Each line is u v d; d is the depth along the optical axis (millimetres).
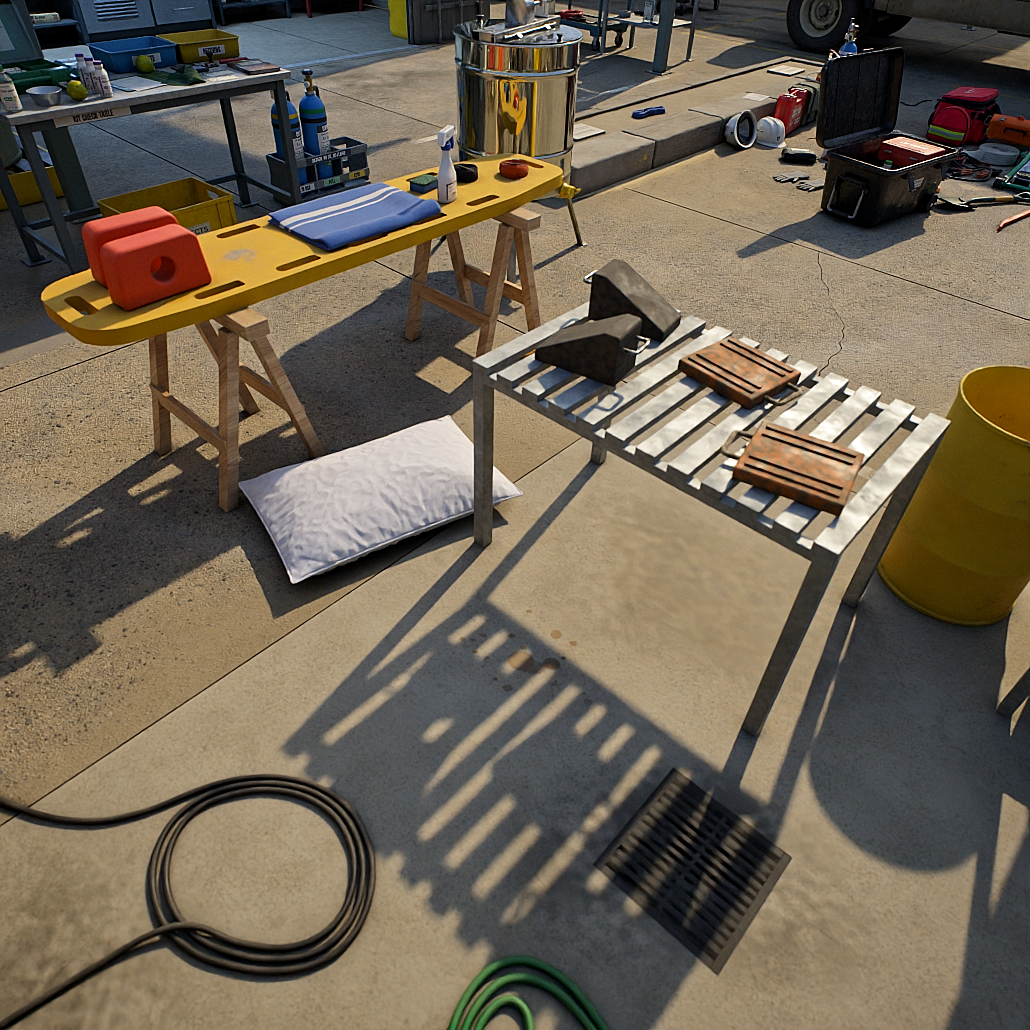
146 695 1799
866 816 1644
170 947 1398
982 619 2056
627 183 4657
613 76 6805
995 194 4787
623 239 3998
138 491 2344
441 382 2880
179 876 1493
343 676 1861
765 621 2049
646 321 1910
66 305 1895
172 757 1682
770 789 1682
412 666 1892
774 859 1586
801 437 1573
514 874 1522
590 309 1981
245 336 1961
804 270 3792
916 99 6611
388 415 2703
